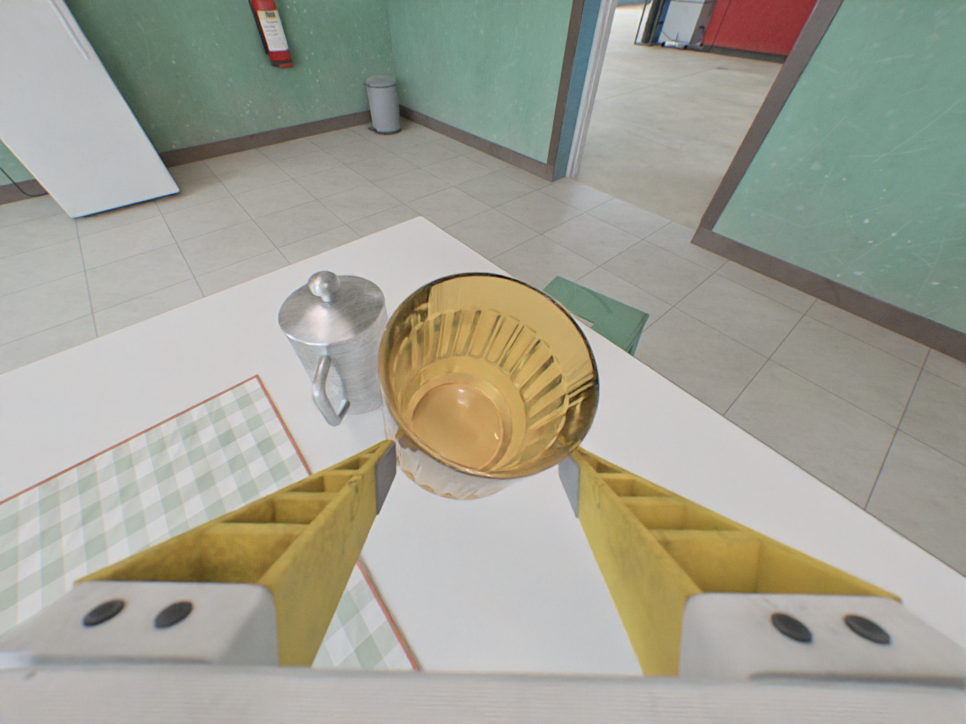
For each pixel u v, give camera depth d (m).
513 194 2.312
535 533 0.270
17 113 1.667
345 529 0.089
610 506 0.087
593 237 1.963
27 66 1.612
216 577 0.075
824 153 1.392
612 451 0.315
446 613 0.237
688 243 1.928
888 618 0.051
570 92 2.066
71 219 2.057
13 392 0.353
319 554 0.074
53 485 0.291
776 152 1.497
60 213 2.103
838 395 1.261
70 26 1.596
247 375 0.369
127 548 0.260
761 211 1.632
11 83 1.611
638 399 0.352
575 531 0.271
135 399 0.348
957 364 1.361
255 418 0.334
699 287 1.670
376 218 2.089
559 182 2.440
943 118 1.151
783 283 1.692
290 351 0.392
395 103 2.946
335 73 2.895
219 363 0.380
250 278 1.693
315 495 0.090
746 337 1.451
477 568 0.254
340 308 0.275
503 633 0.230
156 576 0.066
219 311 0.435
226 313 0.433
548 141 2.315
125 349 0.392
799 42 1.297
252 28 2.437
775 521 0.277
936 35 1.091
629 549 0.076
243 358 0.385
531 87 2.223
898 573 0.254
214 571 0.074
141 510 0.278
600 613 0.237
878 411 1.217
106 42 2.079
